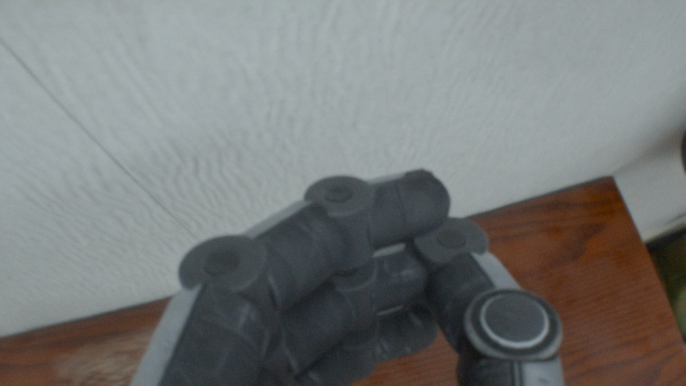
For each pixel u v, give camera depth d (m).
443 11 0.182
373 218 0.139
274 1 0.156
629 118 0.346
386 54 0.199
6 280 0.307
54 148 0.192
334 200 0.138
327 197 0.139
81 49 0.148
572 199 0.463
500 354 0.121
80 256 0.305
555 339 0.122
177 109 0.195
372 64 0.203
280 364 0.134
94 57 0.153
